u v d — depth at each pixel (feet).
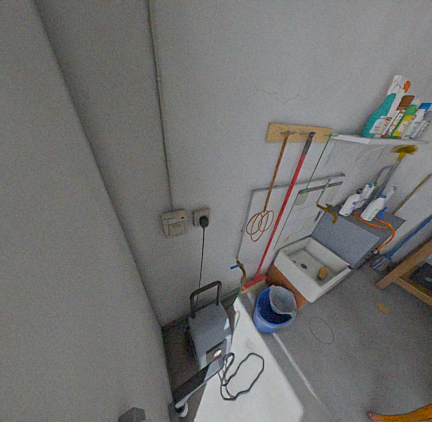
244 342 3.976
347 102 2.571
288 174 2.884
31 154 0.545
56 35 0.957
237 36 1.389
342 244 4.516
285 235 4.338
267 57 1.603
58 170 0.703
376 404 3.283
